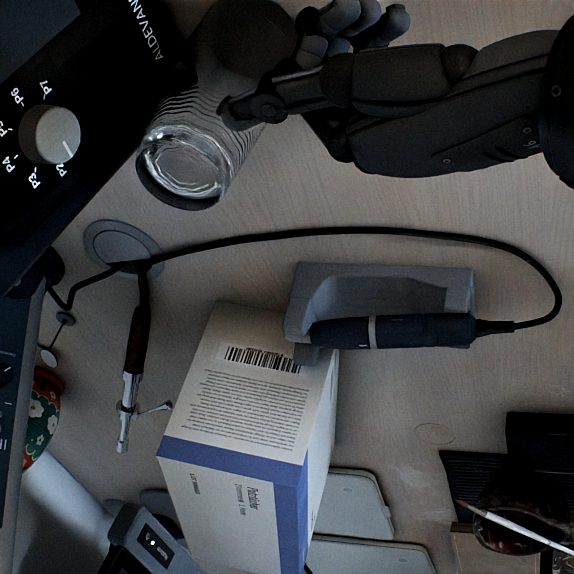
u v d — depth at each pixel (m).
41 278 0.723
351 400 0.819
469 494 0.908
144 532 0.971
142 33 0.466
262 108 0.273
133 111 0.474
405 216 0.597
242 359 0.695
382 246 0.629
